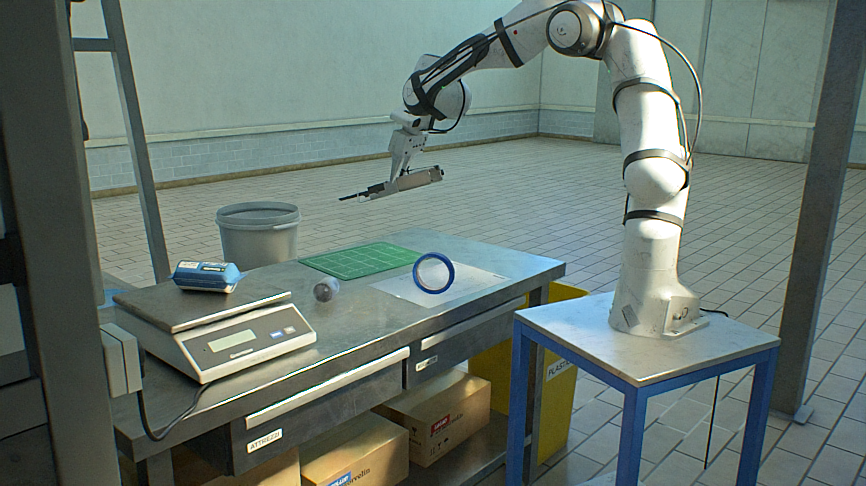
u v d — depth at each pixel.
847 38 2.143
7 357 0.741
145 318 1.191
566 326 1.436
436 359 1.521
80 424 0.817
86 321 0.797
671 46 1.210
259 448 1.184
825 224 2.293
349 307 1.471
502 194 6.487
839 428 2.439
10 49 0.684
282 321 1.260
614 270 4.216
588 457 2.242
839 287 3.955
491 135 10.298
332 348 1.265
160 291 1.297
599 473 2.156
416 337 1.399
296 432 1.242
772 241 4.938
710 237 5.025
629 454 1.245
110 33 2.043
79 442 0.820
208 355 1.135
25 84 0.700
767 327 3.350
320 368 1.210
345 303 1.494
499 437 1.912
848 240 4.993
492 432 1.937
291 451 1.397
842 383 2.779
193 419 1.030
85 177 0.773
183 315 1.180
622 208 5.954
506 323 1.714
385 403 1.822
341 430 1.688
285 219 2.173
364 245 1.941
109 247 4.564
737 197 6.494
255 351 1.182
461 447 1.861
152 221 2.188
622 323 1.411
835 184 2.248
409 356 1.446
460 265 1.774
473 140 9.988
